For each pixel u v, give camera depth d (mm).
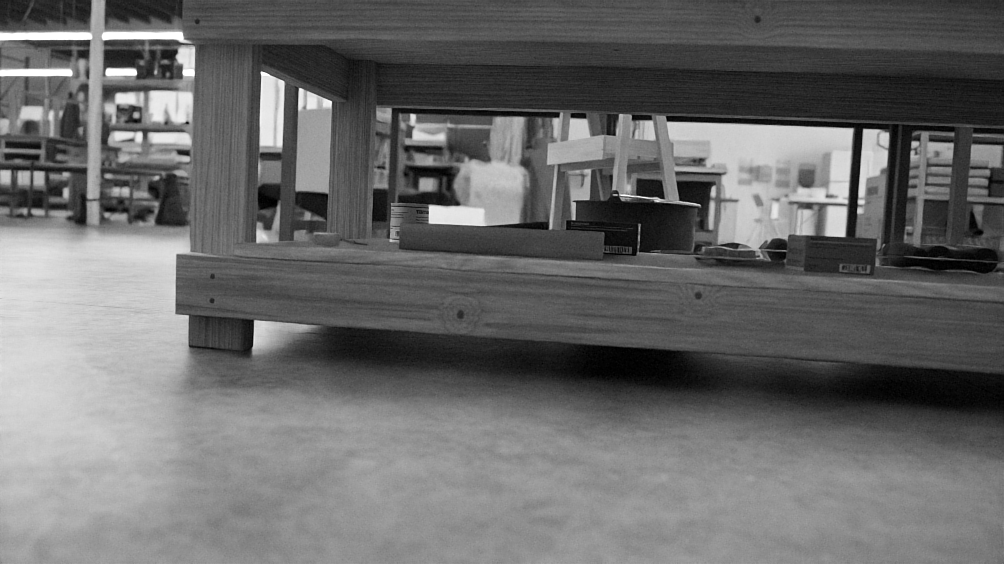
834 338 1019
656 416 907
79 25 20811
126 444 695
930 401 1064
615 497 626
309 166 8058
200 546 493
